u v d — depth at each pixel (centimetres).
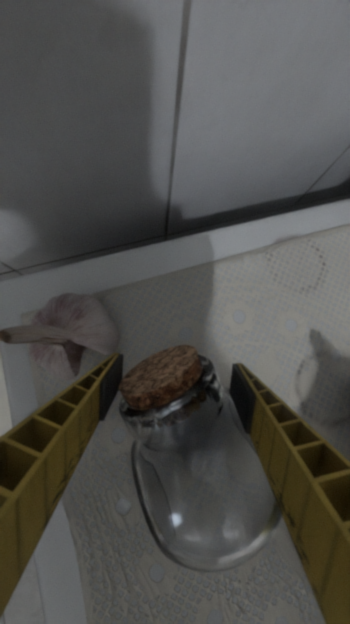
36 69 11.3
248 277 19.6
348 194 36.1
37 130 14.0
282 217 21.2
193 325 18.3
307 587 15.3
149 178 20.6
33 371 16.7
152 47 11.8
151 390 9.8
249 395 9.3
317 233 21.0
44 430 6.6
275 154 22.3
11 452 5.7
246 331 18.6
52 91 12.4
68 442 6.7
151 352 17.7
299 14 12.1
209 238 20.1
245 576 15.1
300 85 16.1
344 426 17.6
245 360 18.1
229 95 15.4
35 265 29.5
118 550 14.8
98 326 14.2
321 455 6.7
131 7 10.2
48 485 5.7
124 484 15.7
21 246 24.7
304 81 15.9
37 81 11.8
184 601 14.5
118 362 11.3
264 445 8.0
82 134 15.1
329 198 35.6
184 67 13.1
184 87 14.1
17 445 5.7
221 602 14.7
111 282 18.6
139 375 11.8
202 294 19.0
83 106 13.5
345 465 5.9
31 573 81.2
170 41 11.8
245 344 18.4
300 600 15.0
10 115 12.8
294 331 18.9
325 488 5.4
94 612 14.1
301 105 17.7
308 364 18.5
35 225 22.2
